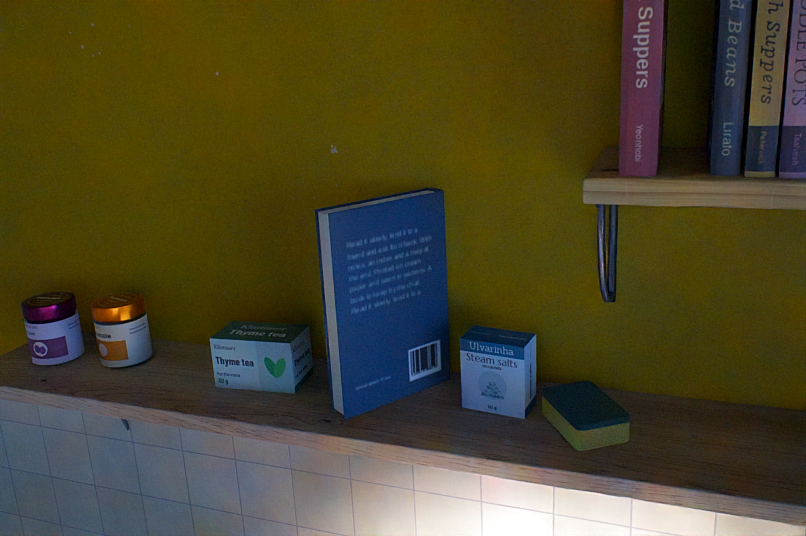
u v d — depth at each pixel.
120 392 0.984
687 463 0.757
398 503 1.079
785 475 0.729
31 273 1.223
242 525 1.199
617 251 0.878
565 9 0.825
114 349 1.047
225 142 1.025
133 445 1.237
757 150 0.629
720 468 0.746
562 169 0.874
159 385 0.998
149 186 1.091
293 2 0.935
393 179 0.953
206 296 1.110
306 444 0.863
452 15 0.870
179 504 1.237
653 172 0.664
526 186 0.895
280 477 1.144
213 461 1.183
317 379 0.992
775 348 0.845
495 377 0.863
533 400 0.885
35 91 1.117
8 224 1.211
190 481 1.213
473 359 0.871
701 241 0.842
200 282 1.106
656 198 0.653
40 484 1.347
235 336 0.966
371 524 1.107
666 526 0.942
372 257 0.859
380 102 0.931
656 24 0.629
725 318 0.856
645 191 0.655
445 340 0.953
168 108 1.043
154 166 1.078
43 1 1.067
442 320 0.943
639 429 0.826
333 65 0.939
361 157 0.960
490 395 0.873
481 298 0.955
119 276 1.159
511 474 0.779
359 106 0.942
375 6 0.900
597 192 0.670
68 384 1.016
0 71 1.130
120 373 1.043
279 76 0.969
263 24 0.957
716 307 0.856
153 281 1.137
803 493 0.700
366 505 1.100
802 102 0.605
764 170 0.631
